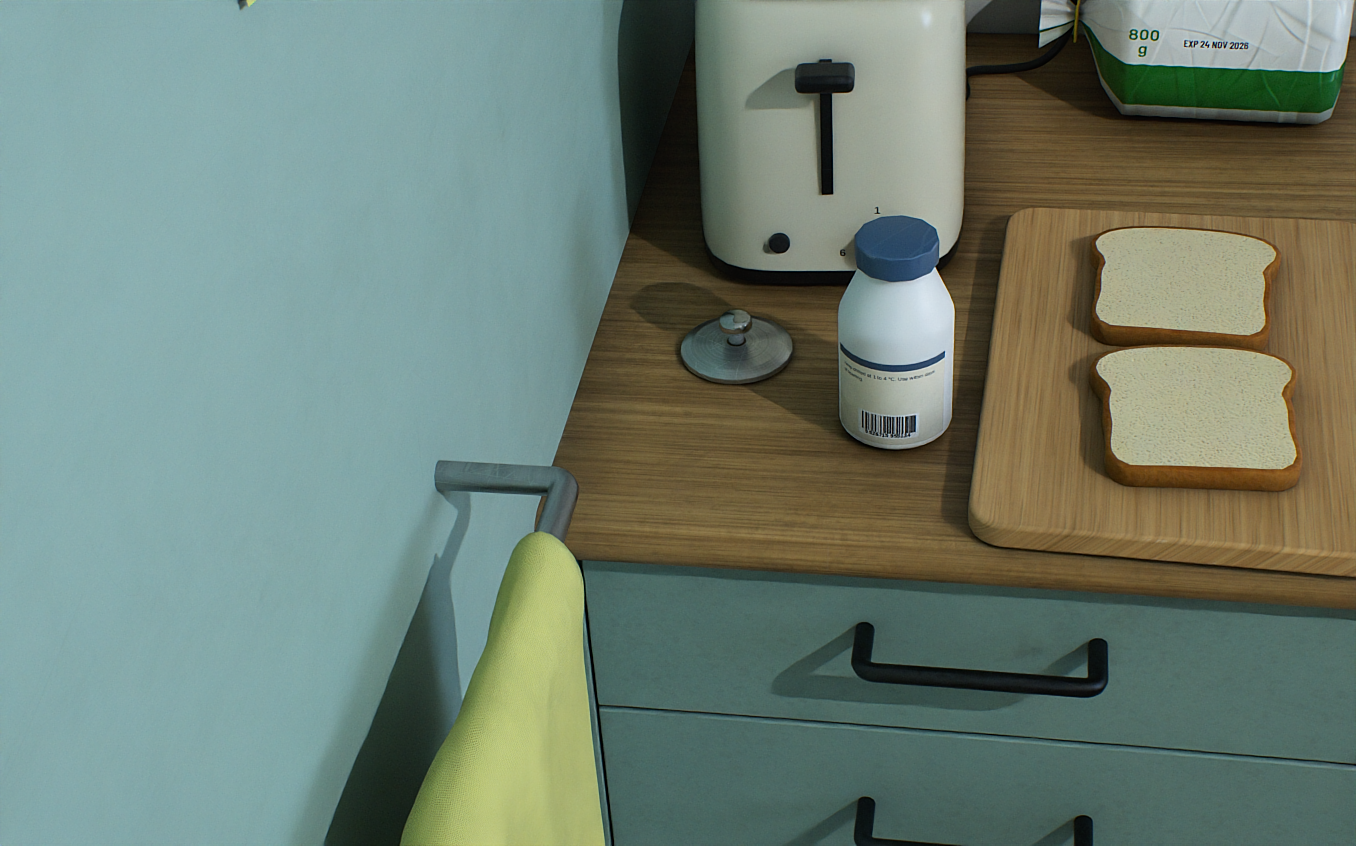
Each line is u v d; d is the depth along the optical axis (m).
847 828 1.258
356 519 0.820
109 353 0.593
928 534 1.095
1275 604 1.078
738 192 1.250
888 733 1.203
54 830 0.576
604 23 1.244
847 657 1.171
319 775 0.793
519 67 1.044
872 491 1.126
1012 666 1.155
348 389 0.802
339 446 0.795
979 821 1.236
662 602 1.168
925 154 1.226
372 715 0.855
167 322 0.631
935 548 1.091
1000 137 1.423
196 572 0.663
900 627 1.150
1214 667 1.131
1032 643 1.142
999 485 1.099
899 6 1.177
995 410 1.151
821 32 1.183
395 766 0.892
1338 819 1.186
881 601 1.141
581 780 0.907
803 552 1.103
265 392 0.715
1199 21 1.364
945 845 1.205
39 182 0.547
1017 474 1.105
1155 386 1.139
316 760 0.789
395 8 0.839
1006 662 1.154
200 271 0.654
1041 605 1.124
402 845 0.760
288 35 0.721
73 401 0.572
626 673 1.207
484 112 0.982
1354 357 1.171
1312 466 1.096
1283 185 1.350
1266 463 1.080
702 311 1.275
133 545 0.615
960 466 1.139
